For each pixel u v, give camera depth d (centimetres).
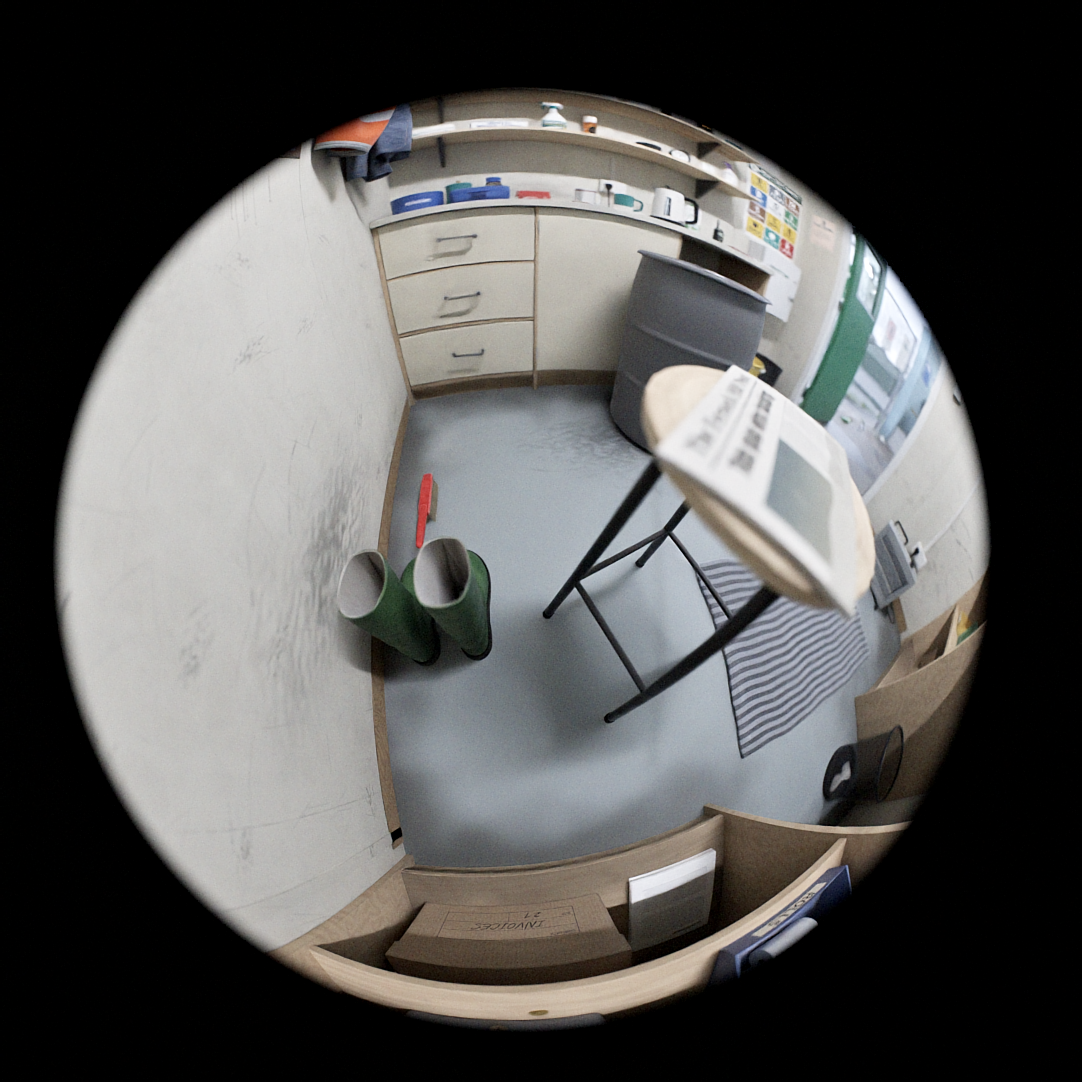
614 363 118.0
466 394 127.7
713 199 44.8
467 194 46.4
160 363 8.3
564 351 111.9
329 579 53.3
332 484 56.8
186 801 7.4
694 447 19.7
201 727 15.2
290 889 12.2
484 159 40.8
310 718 37.3
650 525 92.5
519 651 74.9
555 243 67.5
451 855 48.6
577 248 69.3
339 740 43.5
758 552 16.6
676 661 72.3
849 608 12.9
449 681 71.2
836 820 32.3
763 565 16.6
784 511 16.8
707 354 64.9
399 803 55.1
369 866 32.3
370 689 62.4
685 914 26.6
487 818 54.5
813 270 50.8
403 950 14.4
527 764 61.5
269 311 25.1
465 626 50.5
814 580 14.7
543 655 74.4
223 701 20.2
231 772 16.6
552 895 36.8
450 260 70.0
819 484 18.6
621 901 34.1
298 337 36.1
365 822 39.7
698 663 33.2
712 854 36.1
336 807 33.8
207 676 18.8
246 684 25.4
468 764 61.3
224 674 21.8
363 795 43.7
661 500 97.4
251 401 28.1
